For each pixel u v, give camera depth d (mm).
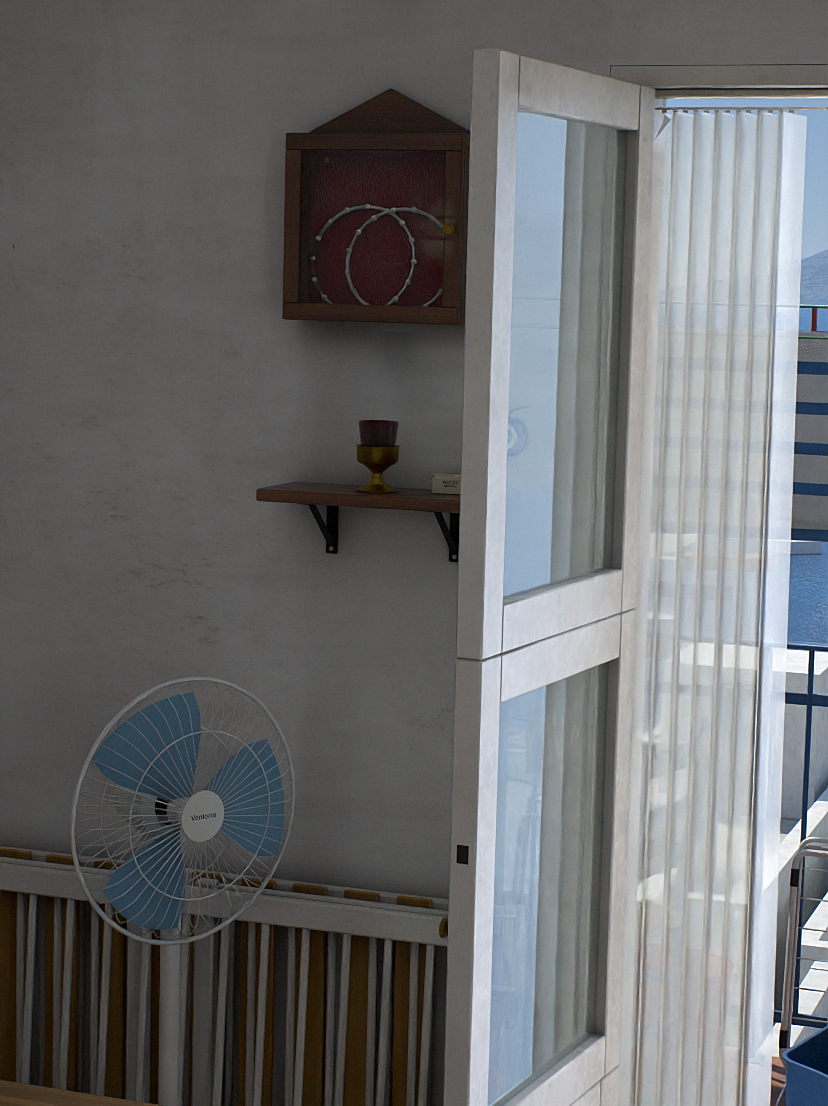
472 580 3130
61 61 3937
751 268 3691
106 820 4054
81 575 4022
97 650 4026
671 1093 3933
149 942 3540
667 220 3796
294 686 3908
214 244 3876
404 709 3845
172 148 3884
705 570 3785
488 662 3157
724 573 3766
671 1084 3929
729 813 3778
